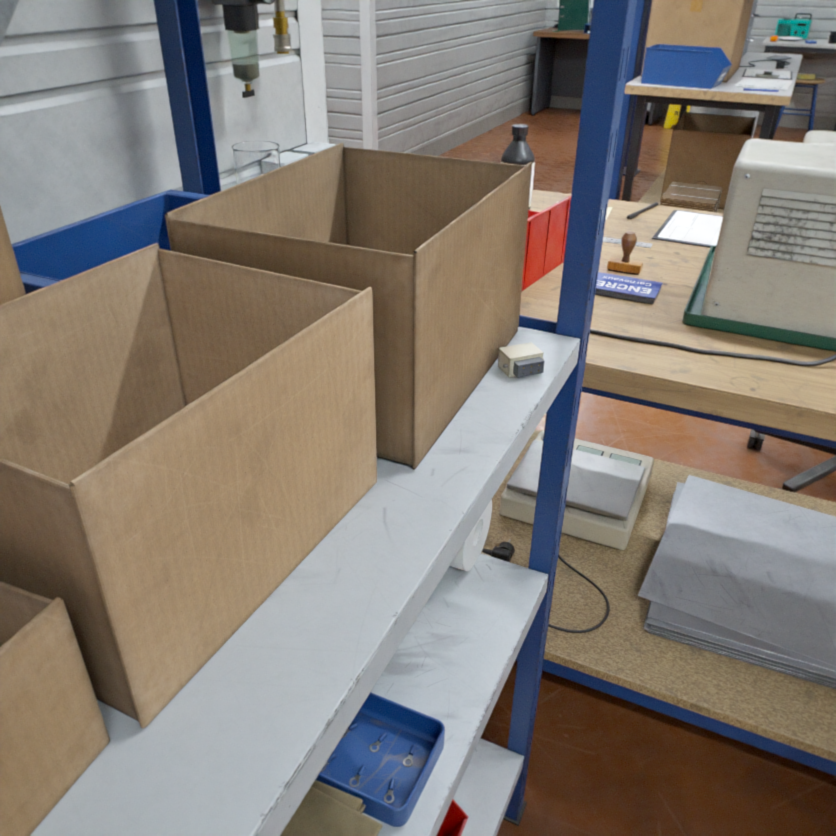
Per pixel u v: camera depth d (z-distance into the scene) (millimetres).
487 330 736
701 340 1124
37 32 806
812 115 6503
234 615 466
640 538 1728
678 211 1684
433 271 562
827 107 6887
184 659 430
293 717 422
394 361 578
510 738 1249
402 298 548
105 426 593
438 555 541
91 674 410
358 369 531
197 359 634
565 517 1698
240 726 417
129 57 923
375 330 571
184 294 605
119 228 850
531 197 1639
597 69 709
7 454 518
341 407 523
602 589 1587
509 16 6638
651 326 1165
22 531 367
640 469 1789
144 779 389
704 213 1688
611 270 1369
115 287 567
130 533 364
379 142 5018
